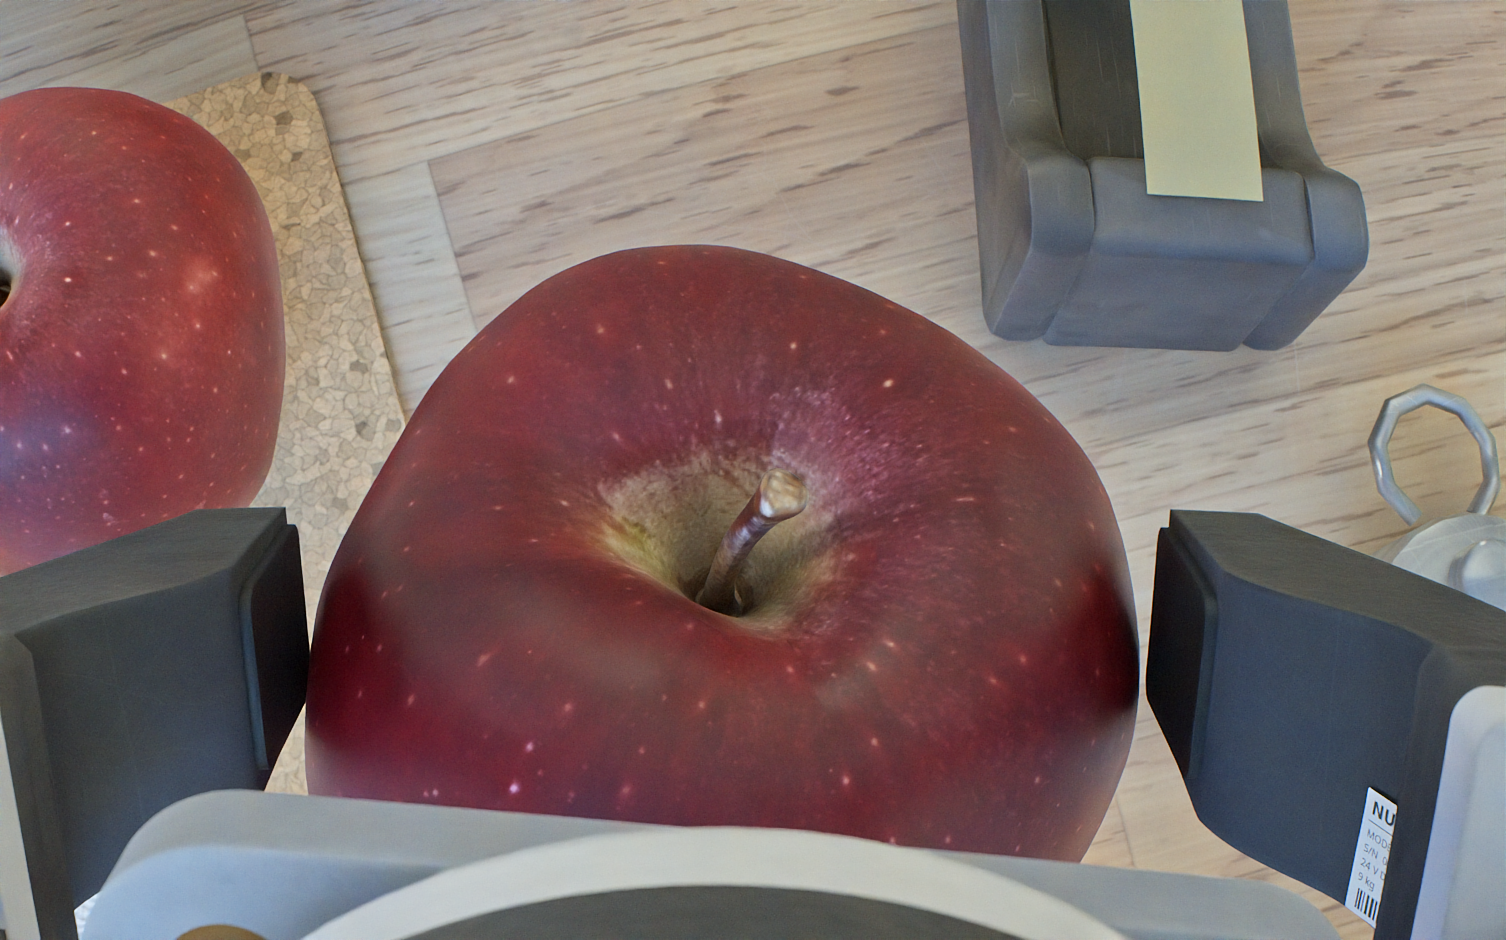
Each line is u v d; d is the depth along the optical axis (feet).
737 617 0.535
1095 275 0.894
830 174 1.053
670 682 0.463
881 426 0.495
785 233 1.058
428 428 0.535
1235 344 0.989
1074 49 0.959
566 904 0.207
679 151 1.068
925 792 0.467
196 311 0.836
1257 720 0.443
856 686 0.468
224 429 0.871
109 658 0.467
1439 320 0.990
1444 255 0.988
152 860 0.249
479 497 0.506
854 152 1.051
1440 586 0.428
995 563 0.474
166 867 0.250
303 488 1.092
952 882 0.210
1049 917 0.210
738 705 0.464
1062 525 0.484
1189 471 1.018
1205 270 0.868
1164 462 1.021
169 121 0.851
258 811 0.256
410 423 0.553
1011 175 0.889
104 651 0.465
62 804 0.470
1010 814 0.482
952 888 0.208
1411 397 0.949
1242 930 0.232
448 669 0.483
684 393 0.505
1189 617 0.469
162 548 0.507
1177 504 1.020
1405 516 0.953
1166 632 0.496
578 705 0.464
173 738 0.486
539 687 0.470
